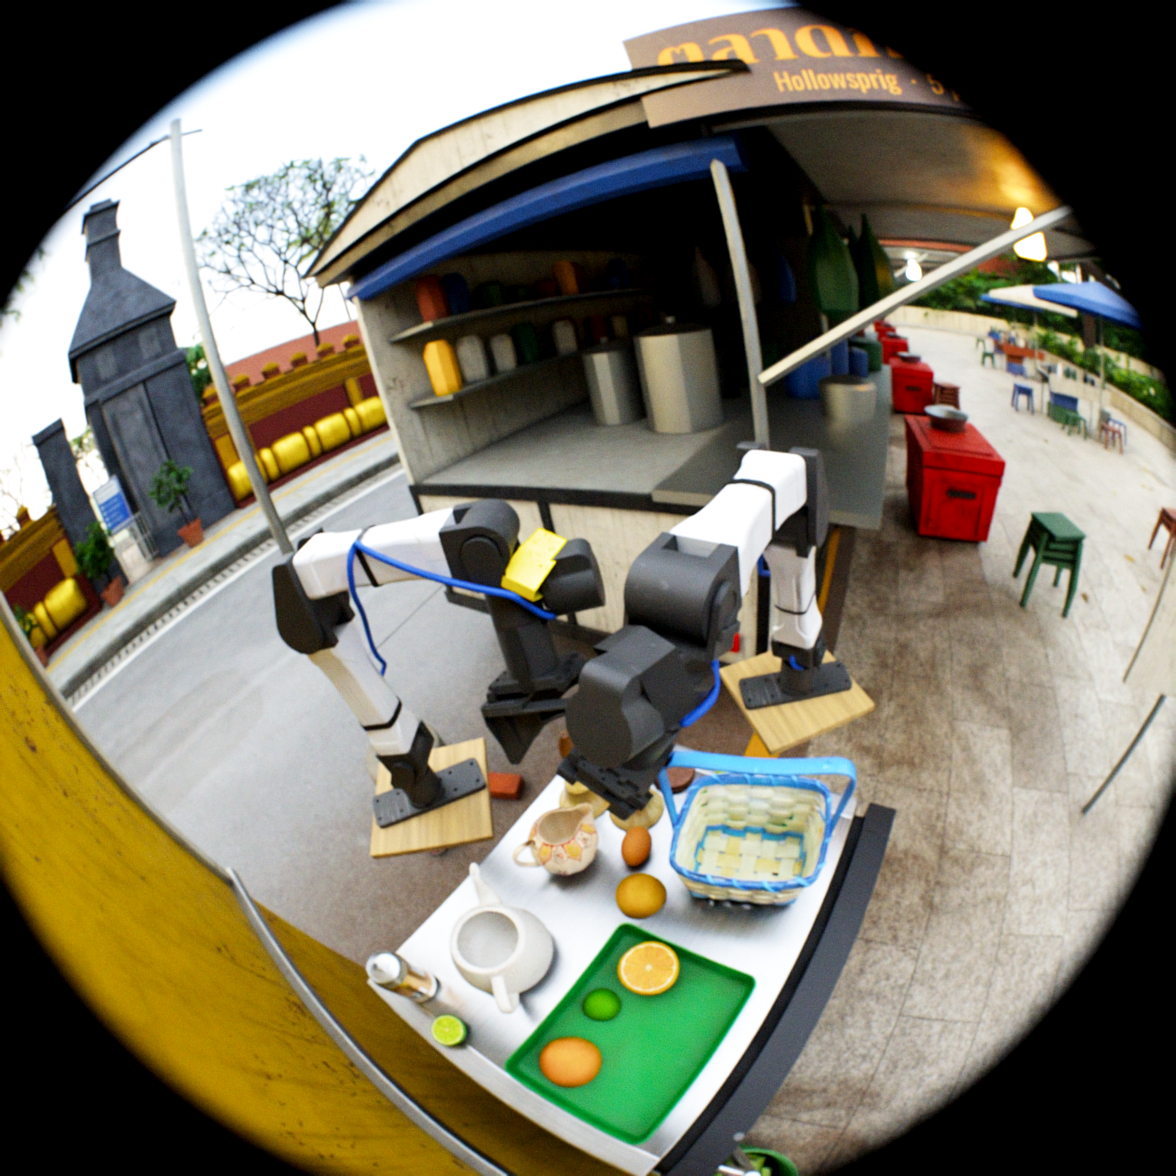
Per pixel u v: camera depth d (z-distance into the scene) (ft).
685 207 5.338
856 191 3.825
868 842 1.686
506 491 5.754
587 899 1.830
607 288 8.429
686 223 6.674
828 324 9.101
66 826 0.827
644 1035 1.240
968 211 3.340
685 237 8.377
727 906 1.652
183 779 6.761
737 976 1.346
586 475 5.512
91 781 1.273
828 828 1.455
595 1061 1.145
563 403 9.231
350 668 1.822
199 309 2.704
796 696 2.411
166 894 1.248
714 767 1.445
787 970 1.329
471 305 6.329
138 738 8.071
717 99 1.799
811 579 1.911
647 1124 0.898
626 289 8.438
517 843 2.147
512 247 6.744
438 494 6.616
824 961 1.313
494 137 2.700
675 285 10.759
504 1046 1.276
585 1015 1.357
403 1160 0.656
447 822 2.256
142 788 6.610
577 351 7.729
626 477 5.197
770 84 1.531
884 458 4.220
